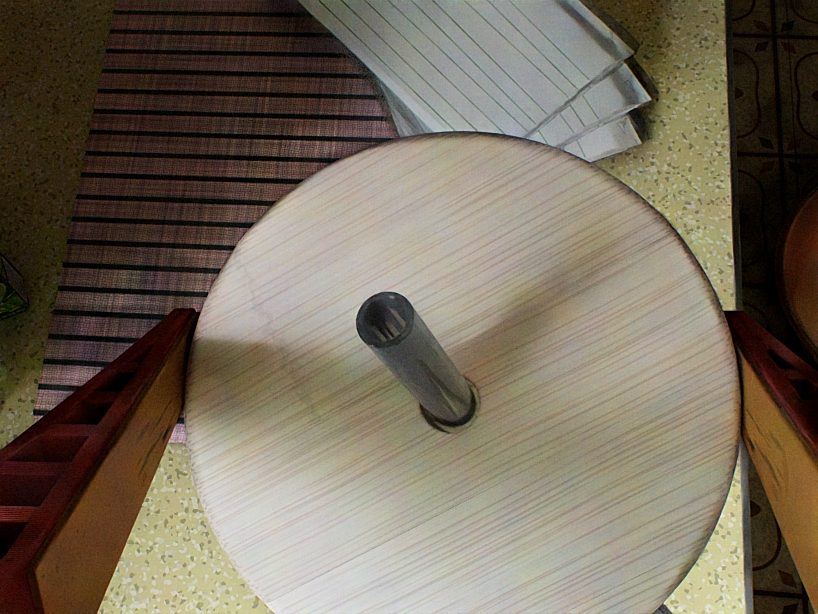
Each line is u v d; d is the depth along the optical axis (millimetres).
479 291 168
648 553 161
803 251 1482
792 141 1611
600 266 165
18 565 114
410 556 167
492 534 165
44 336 582
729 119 596
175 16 654
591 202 166
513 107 568
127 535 147
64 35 658
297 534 170
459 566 166
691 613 500
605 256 165
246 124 620
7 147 631
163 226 599
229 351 174
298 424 172
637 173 589
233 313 175
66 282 591
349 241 172
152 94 634
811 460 132
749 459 1436
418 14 593
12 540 124
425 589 166
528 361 166
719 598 501
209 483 173
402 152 172
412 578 167
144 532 536
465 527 166
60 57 652
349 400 170
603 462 163
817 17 1690
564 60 577
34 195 616
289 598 170
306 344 172
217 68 637
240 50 640
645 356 163
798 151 1604
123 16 657
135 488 151
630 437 163
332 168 174
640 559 161
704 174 586
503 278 168
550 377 165
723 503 161
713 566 507
